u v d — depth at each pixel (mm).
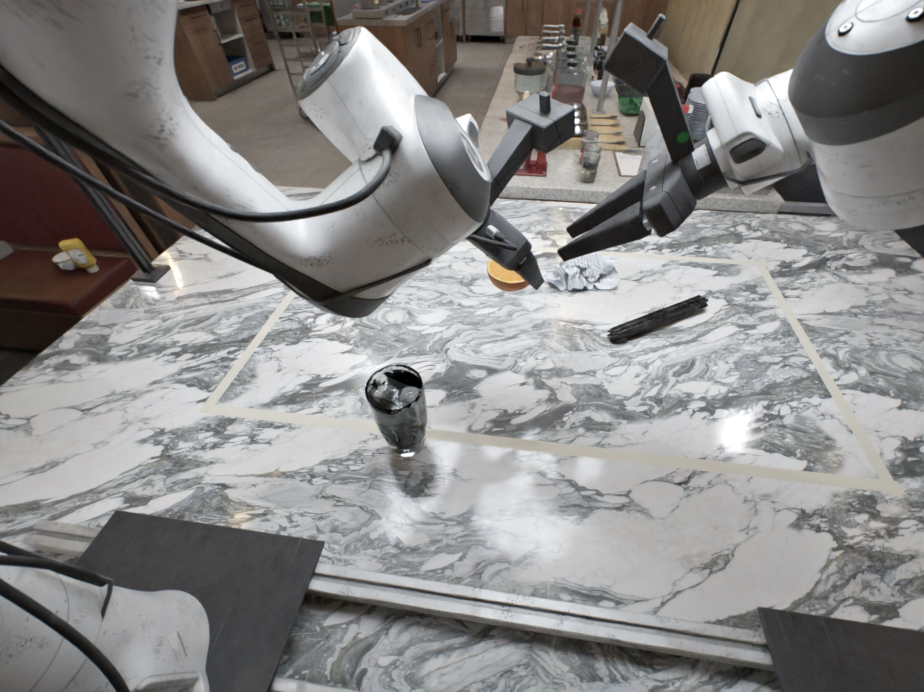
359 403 687
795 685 400
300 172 3497
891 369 730
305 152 3813
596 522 546
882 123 232
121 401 694
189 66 4768
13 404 692
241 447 630
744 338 788
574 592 489
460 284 916
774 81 345
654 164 455
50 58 155
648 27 6945
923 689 397
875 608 475
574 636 450
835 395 691
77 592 314
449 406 682
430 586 468
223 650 423
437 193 268
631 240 424
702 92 341
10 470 606
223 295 895
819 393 694
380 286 315
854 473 592
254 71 5719
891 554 516
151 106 184
